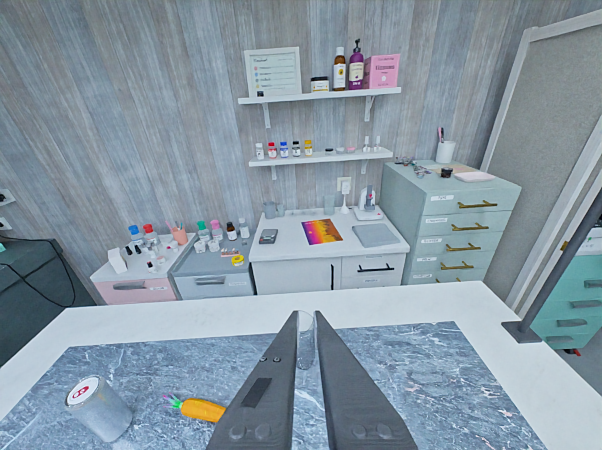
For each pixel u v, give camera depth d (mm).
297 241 1089
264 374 94
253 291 1161
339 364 101
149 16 971
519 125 993
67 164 1260
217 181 1323
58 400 533
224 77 1081
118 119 1158
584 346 1447
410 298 737
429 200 869
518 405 473
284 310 726
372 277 1101
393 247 999
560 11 991
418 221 934
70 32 991
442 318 665
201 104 1133
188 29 994
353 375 93
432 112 1172
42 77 1067
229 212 1420
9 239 1481
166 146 1225
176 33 1000
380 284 1124
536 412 461
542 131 901
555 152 860
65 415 505
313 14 979
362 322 670
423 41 1031
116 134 1192
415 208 950
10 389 564
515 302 1063
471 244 951
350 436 65
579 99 777
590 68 743
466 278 1063
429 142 1243
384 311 699
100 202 1371
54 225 1439
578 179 787
